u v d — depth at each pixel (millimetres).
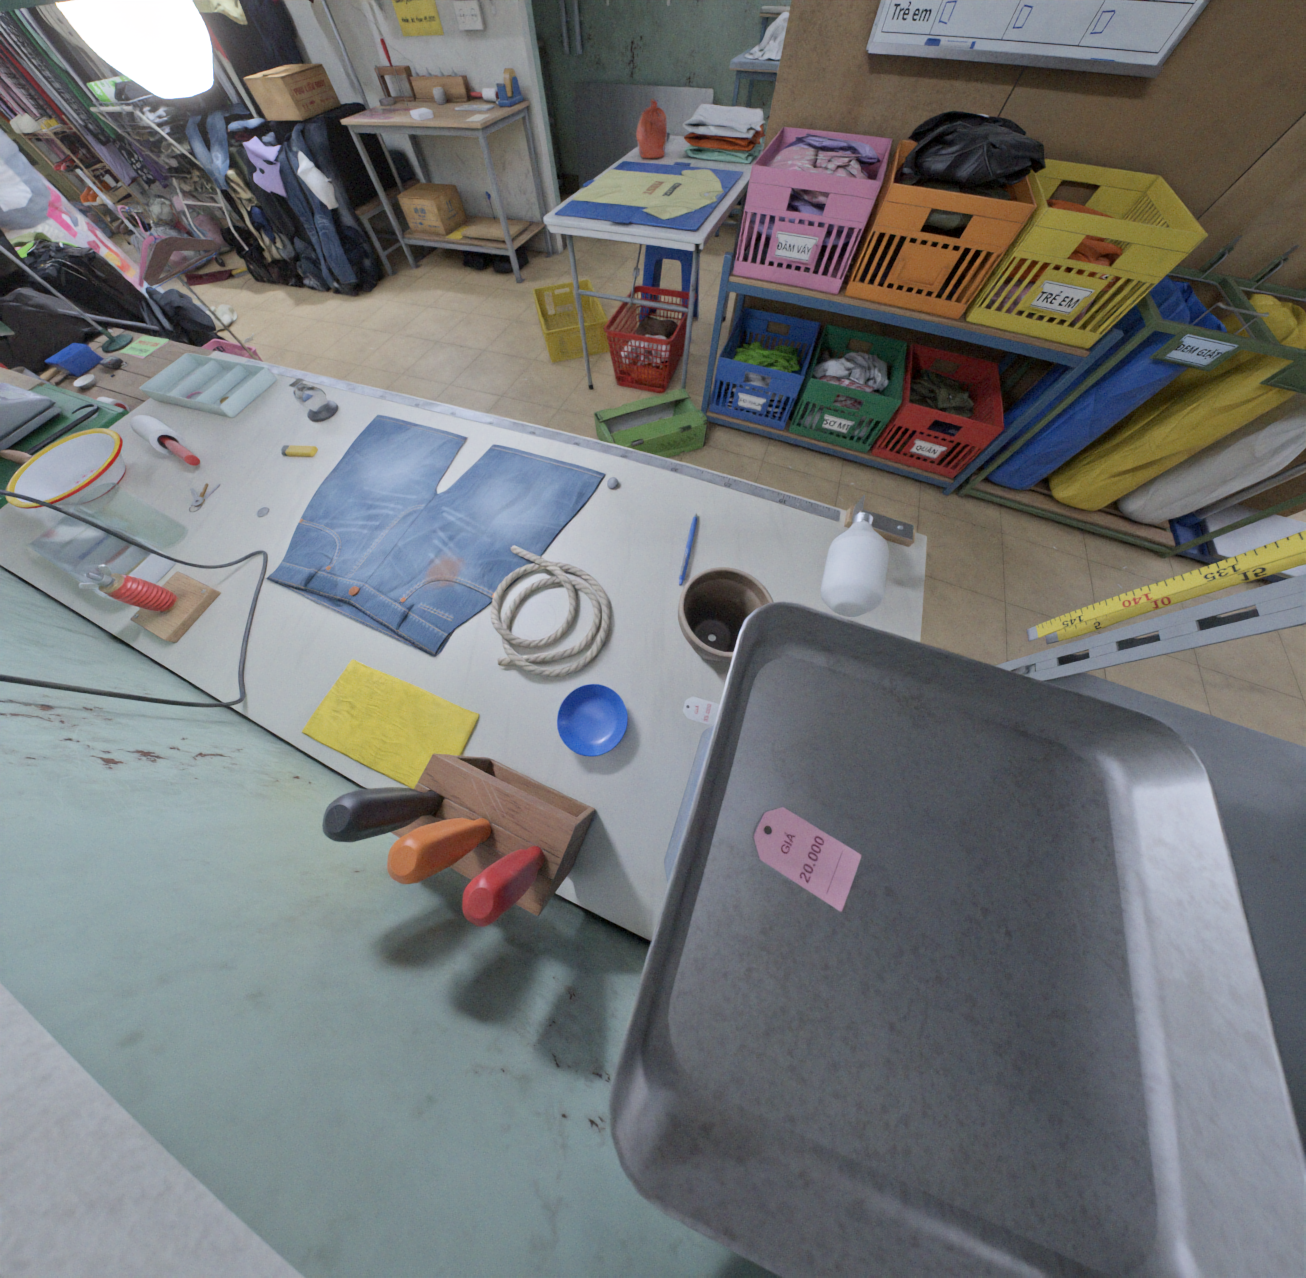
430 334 2244
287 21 1980
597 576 518
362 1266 89
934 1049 141
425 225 2439
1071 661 341
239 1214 88
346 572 526
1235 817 288
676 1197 109
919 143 858
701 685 451
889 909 162
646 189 1290
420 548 542
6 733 218
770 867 171
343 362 2149
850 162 1007
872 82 999
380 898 243
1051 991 147
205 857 203
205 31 216
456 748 422
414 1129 124
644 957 319
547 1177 127
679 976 154
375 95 2195
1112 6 773
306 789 346
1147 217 1008
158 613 493
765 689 207
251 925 175
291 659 476
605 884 366
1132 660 269
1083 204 1036
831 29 947
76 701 294
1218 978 132
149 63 205
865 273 1113
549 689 453
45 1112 89
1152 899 154
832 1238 110
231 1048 123
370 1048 145
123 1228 78
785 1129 132
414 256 2770
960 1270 110
